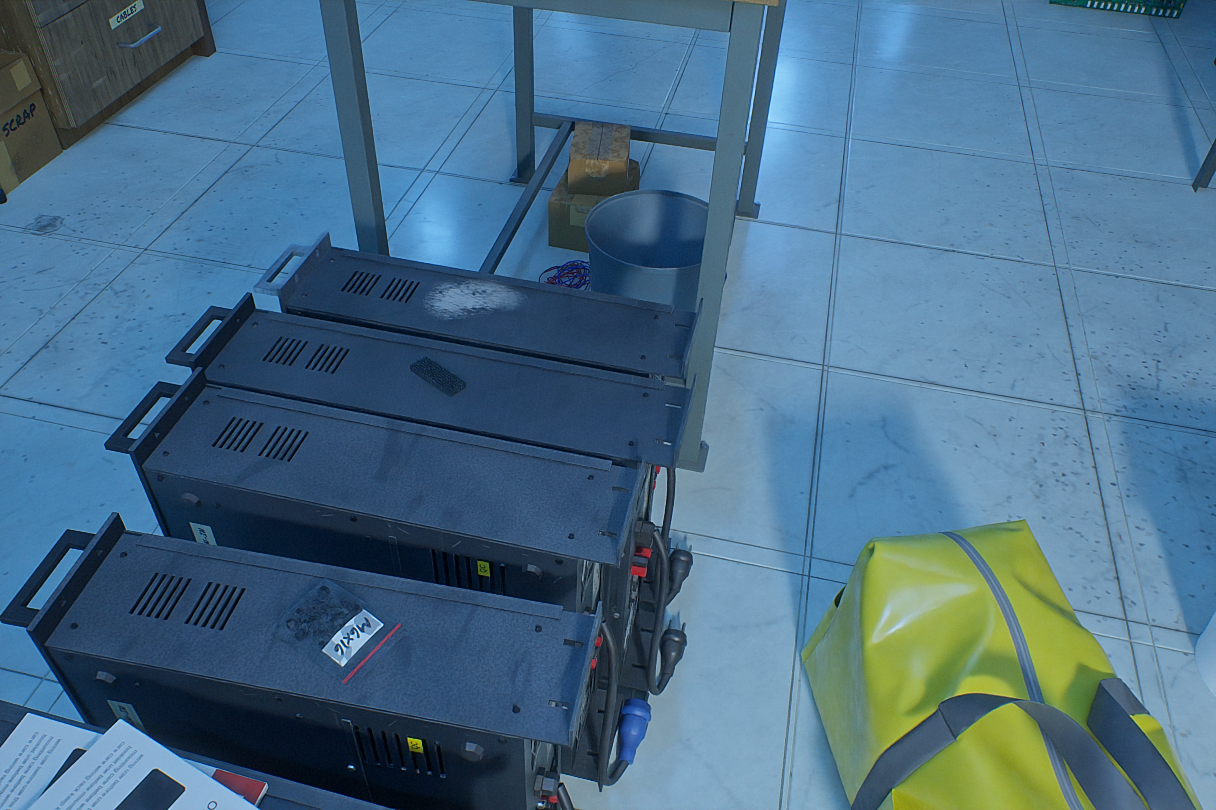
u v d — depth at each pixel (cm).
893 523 164.3
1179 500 170.5
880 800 112.1
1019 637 109.1
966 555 116.2
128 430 106.3
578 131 219.7
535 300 126.7
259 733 90.7
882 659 113.2
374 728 85.8
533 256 219.2
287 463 103.9
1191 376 195.7
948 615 112.9
